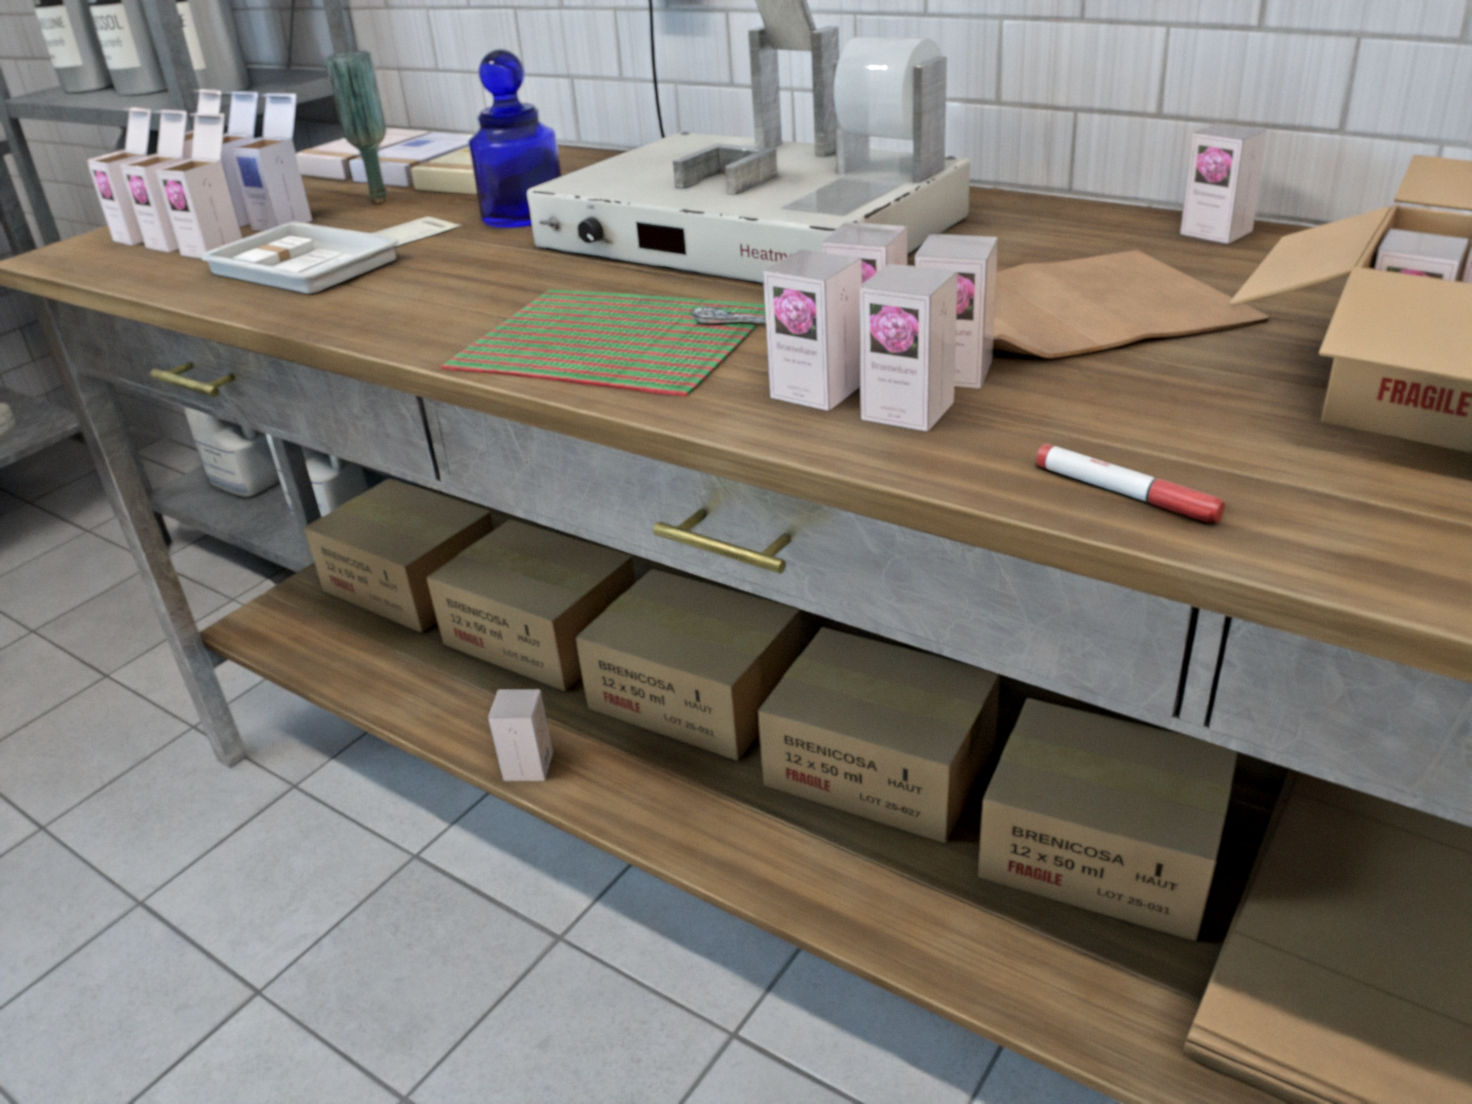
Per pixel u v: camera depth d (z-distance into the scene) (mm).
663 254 1260
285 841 1828
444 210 1541
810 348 923
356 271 1321
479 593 1704
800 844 1421
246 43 2157
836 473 855
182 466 2997
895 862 1386
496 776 1559
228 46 1864
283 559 2309
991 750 1525
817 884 1366
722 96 1631
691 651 1552
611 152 1752
